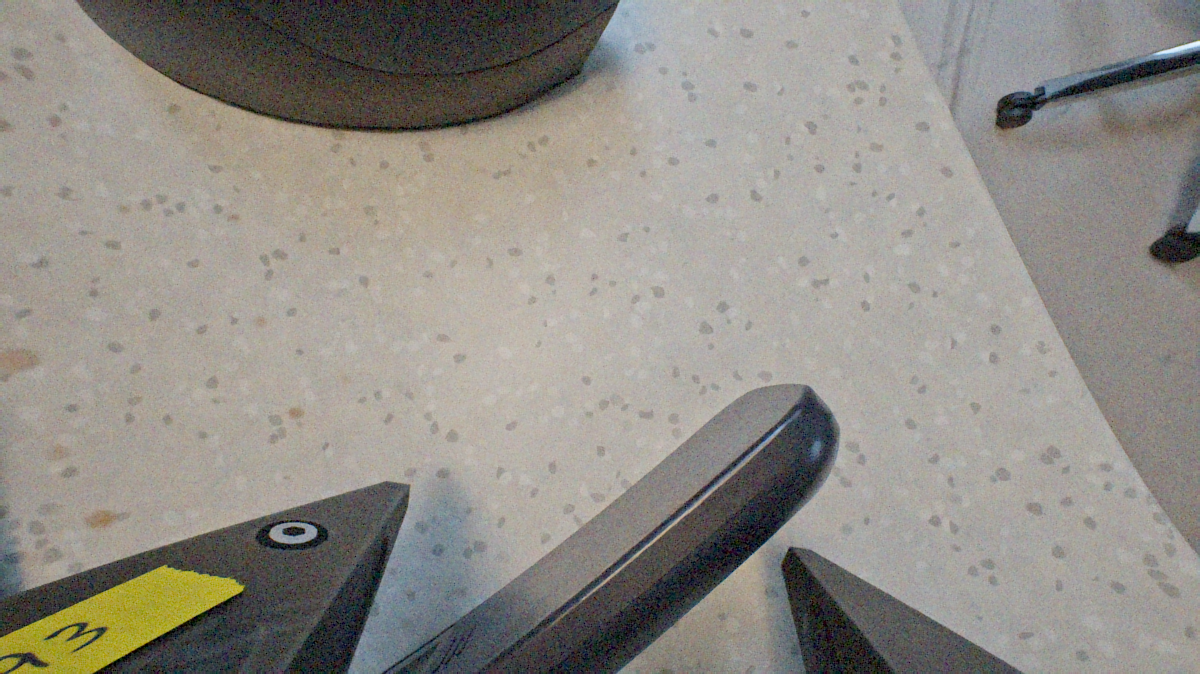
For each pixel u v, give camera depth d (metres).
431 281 0.141
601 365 0.140
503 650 0.086
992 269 0.145
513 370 0.139
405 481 0.136
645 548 0.087
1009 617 0.137
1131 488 0.141
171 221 0.140
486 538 0.135
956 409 0.142
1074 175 1.113
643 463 0.138
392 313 0.140
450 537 0.135
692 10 0.150
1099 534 0.140
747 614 0.135
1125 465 0.142
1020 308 0.145
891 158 0.148
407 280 0.141
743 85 0.148
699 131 0.147
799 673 0.134
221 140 0.143
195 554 0.074
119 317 0.138
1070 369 0.144
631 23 0.149
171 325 0.138
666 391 0.140
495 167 0.144
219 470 0.135
